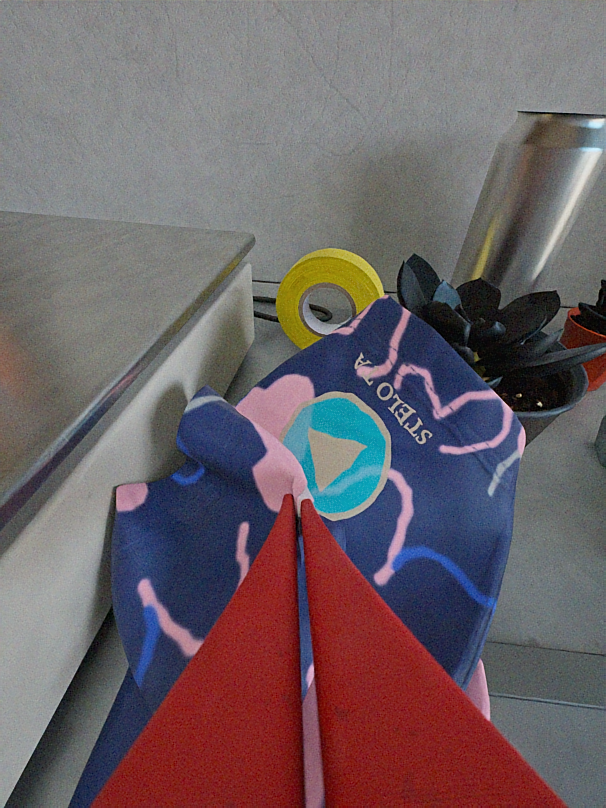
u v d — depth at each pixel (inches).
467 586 5.17
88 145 12.30
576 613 6.07
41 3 10.11
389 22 9.46
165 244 8.52
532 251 9.44
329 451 5.79
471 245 10.35
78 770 4.48
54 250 7.94
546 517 7.49
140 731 4.44
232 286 8.82
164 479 5.98
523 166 8.54
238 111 11.13
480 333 5.96
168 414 6.37
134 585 4.70
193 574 5.08
